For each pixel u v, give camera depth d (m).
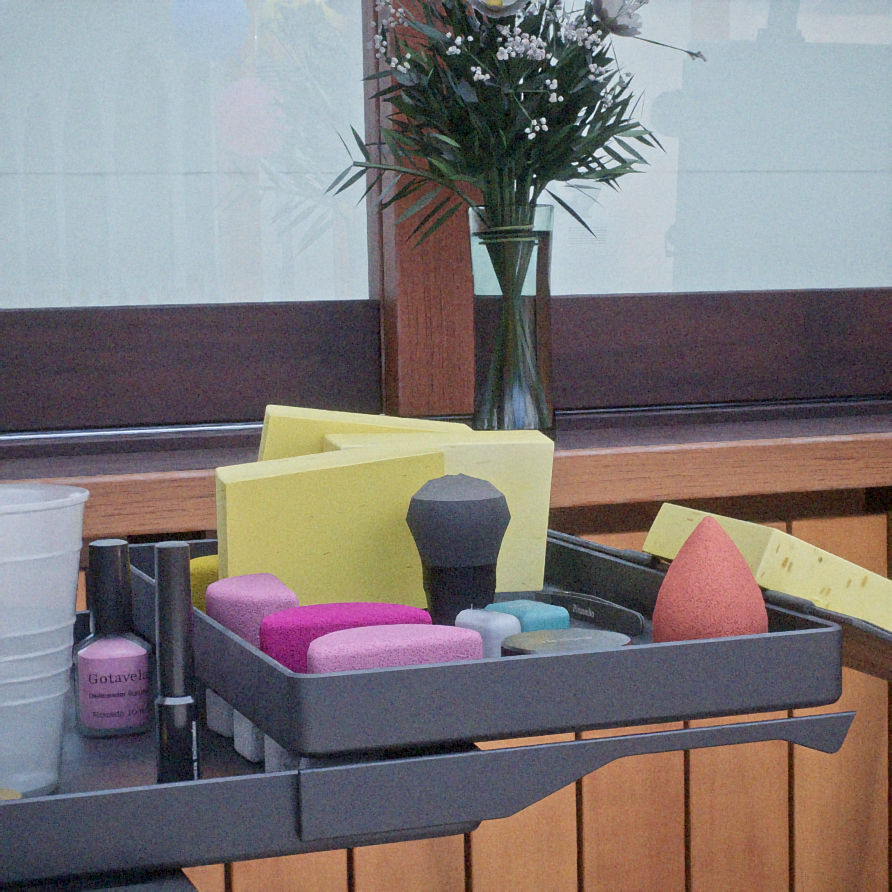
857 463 1.573
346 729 0.645
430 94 1.492
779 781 1.608
